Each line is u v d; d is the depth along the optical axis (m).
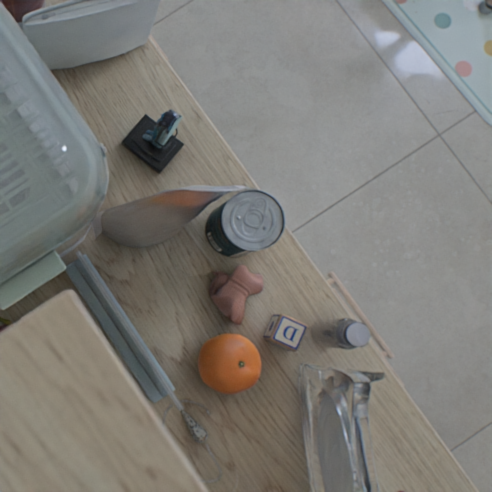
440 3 1.814
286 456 0.865
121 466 0.267
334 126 1.781
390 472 0.861
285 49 1.807
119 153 0.914
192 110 0.919
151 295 0.891
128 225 0.772
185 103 0.921
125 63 0.928
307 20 1.816
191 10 1.823
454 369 1.705
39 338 0.274
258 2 1.823
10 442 0.269
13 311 0.891
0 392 0.271
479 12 1.810
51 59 0.881
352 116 1.784
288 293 0.889
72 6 0.784
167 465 0.267
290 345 0.848
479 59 1.795
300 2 1.822
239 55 1.807
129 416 0.270
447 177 1.761
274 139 1.779
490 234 1.743
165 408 0.874
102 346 0.273
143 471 0.267
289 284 0.890
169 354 0.882
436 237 1.744
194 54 1.809
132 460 0.268
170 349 0.883
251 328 0.884
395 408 0.870
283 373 0.877
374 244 1.744
